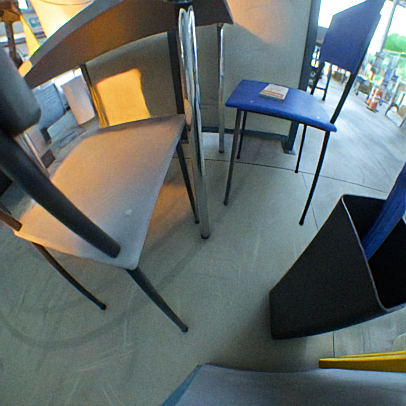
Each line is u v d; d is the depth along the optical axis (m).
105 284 0.586
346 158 1.054
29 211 0.238
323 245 0.241
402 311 0.368
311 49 0.598
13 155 0.051
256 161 1.016
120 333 0.474
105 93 1.006
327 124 0.385
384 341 0.334
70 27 0.162
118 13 0.188
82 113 1.950
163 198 0.863
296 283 0.335
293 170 0.955
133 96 1.020
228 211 0.787
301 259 0.324
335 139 1.245
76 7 0.265
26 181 0.063
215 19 0.453
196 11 0.312
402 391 0.067
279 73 0.762
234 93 0.528
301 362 0.388
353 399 0.094
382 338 0.344
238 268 0.618
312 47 0.589
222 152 1.081
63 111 3.004
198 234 0.720
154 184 0.247
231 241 0.691
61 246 0.185
